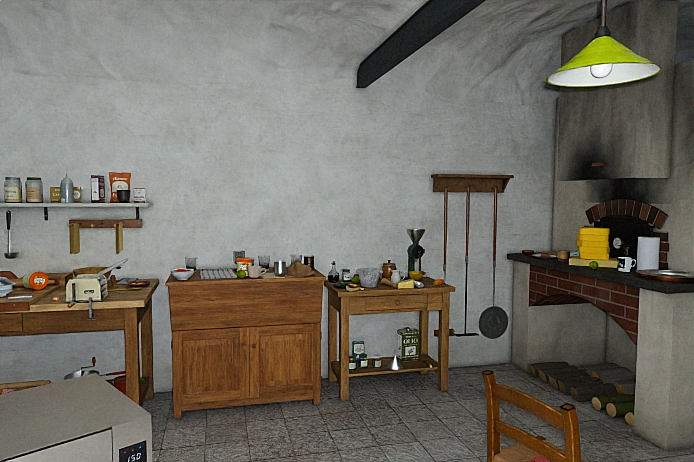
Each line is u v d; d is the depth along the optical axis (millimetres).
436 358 4303
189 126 3703
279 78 3823
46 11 3205
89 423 1814
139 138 3626
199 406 3366
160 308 3740
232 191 3809
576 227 4178
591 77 1614
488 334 4294
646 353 3049
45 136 3484
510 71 4187
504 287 4412
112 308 2960
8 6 3111
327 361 4073
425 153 4155
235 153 3795
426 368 3835
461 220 4273
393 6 2943
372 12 3136
